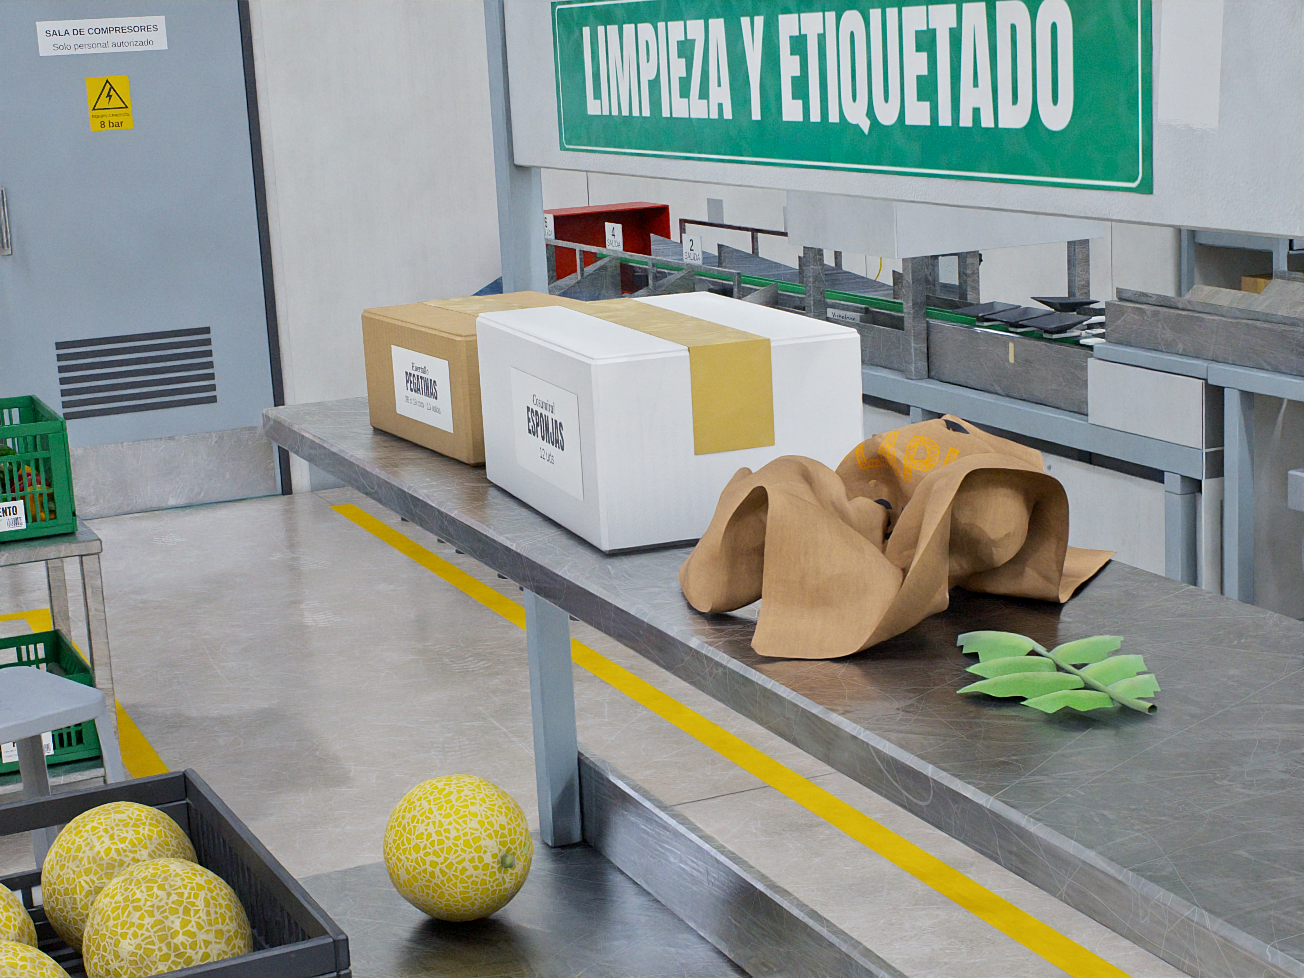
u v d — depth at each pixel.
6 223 7.227
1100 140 1.041
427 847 1.696
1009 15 1.097
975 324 5.357
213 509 7.651
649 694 5.242
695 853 1.678
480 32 7.837
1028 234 5.266
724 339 1.228
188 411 7.630
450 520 1.354
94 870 1.620
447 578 6.482
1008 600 1.075
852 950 1.459
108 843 1.630
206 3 7.422
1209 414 4.204
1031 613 1.050
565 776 1.885
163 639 5.980
